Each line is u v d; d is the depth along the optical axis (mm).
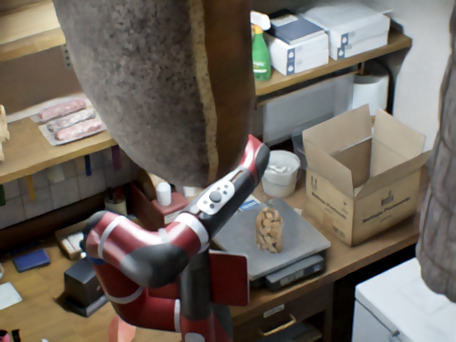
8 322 2659
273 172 3118
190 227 1944
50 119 2703
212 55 753
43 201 2927
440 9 2924
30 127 2695
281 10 3041
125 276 2106
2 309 2707
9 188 2831
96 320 2656
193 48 747
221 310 2251
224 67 763
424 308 2698
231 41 756
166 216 2850
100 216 1939
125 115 820
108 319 2658
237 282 2126
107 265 2045
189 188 3058
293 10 3110
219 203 1999
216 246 2876
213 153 807
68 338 2597
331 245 2906
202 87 766
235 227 2881
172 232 1928
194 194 3079
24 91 2706
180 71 757
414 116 3239
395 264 3602
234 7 742
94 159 2955
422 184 3165
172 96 773
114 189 3053
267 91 2861
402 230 2955
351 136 3022
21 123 2716
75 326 2637
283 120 3325
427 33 3024
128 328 2576
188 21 730
